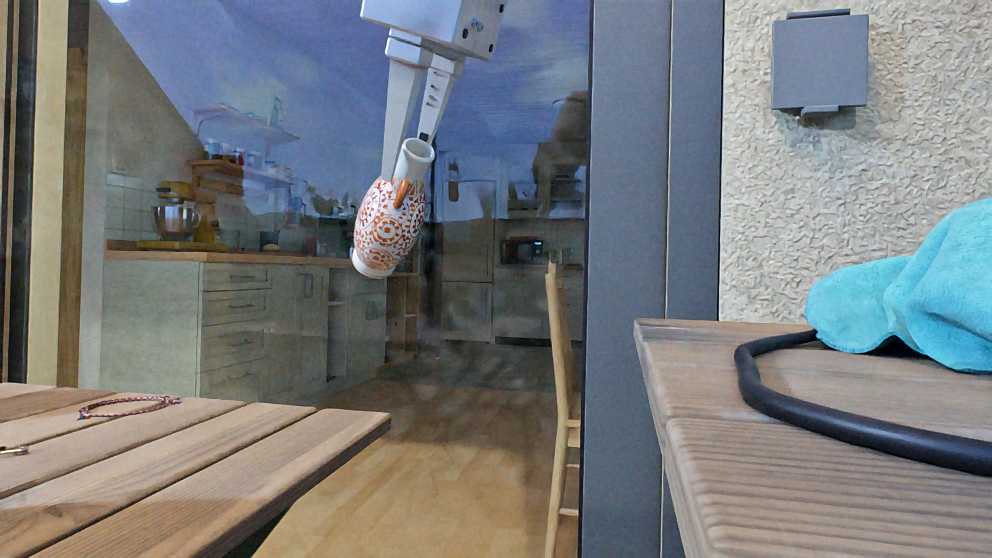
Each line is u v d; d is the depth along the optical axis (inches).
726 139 25.00
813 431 5.06
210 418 19.64
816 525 3.15
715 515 3.27
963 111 22.89
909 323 9.20
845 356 9.87
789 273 24.32
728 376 7.68
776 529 3.09
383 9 13.44
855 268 12.21
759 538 2.98
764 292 24.55
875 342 9.89
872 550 2.88
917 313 9.06
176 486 13.34
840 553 2.86
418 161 15.43
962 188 22.86
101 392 22.56
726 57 25.05
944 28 23.09
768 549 2.91
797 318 24.22
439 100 17.23
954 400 6.49
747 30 24.87
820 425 4.89
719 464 4.12
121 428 17.81
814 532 3.06
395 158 15.17
